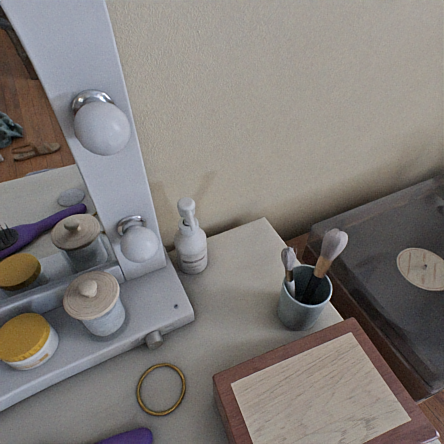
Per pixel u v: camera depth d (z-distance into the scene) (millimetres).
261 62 483
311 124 621
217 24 418
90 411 465
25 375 462
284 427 374
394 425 379
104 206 425
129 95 431
